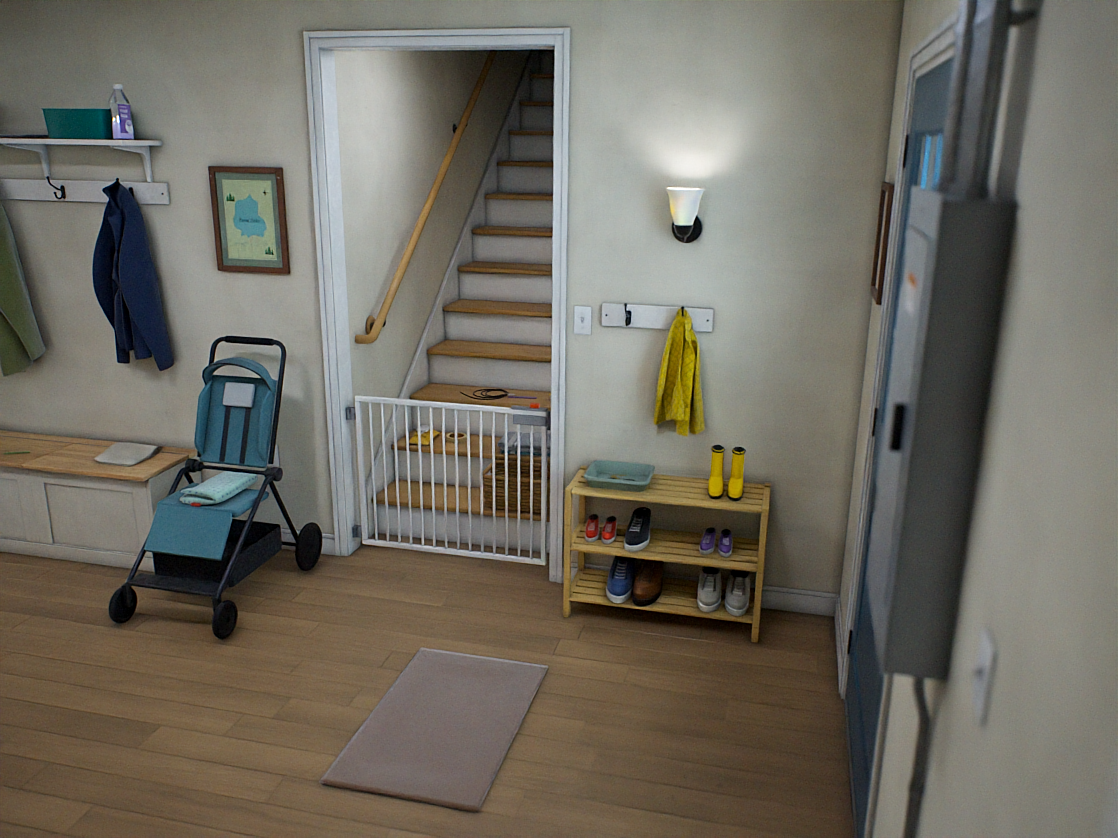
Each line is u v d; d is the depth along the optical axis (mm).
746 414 3701
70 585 4011
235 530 4112
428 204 4754
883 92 3267
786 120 3367
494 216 5834
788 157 3400
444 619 3770
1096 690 841
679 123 3458
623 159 3542
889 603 1505
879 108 3284
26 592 3944
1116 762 781
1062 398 1015
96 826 2610
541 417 3965
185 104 3905
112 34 3896
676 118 3455
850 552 3480
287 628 3683
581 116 3535
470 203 5610
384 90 4343
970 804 1280
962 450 1409
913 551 1470
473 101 5255
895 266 2775
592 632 3686
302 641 3589
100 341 4333
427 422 4925
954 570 1462
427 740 2995
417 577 4130
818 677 3395
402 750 2944
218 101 3867
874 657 2521
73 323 4342
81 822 2625
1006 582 1187
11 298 4189
